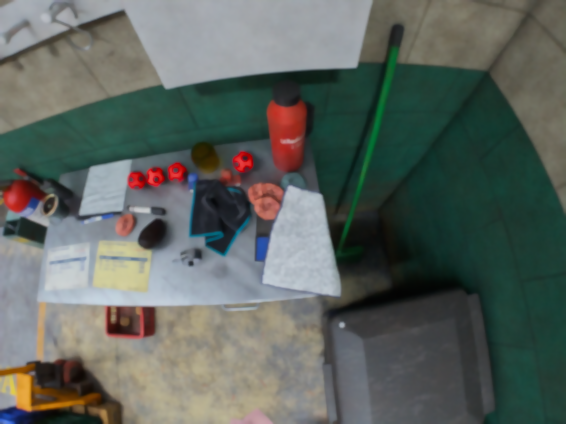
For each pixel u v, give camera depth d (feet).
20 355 4.268
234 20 1.013
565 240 1.304
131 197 2.443
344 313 2.166
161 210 2.304
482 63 1.779
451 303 2.091
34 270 5.142
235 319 4.756
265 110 2.320
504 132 1.827
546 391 1.315
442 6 1.326
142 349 4.502
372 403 1.783
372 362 1.926
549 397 1.275
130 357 4.426
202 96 2.043
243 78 1.923
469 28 1.465
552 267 1.417
